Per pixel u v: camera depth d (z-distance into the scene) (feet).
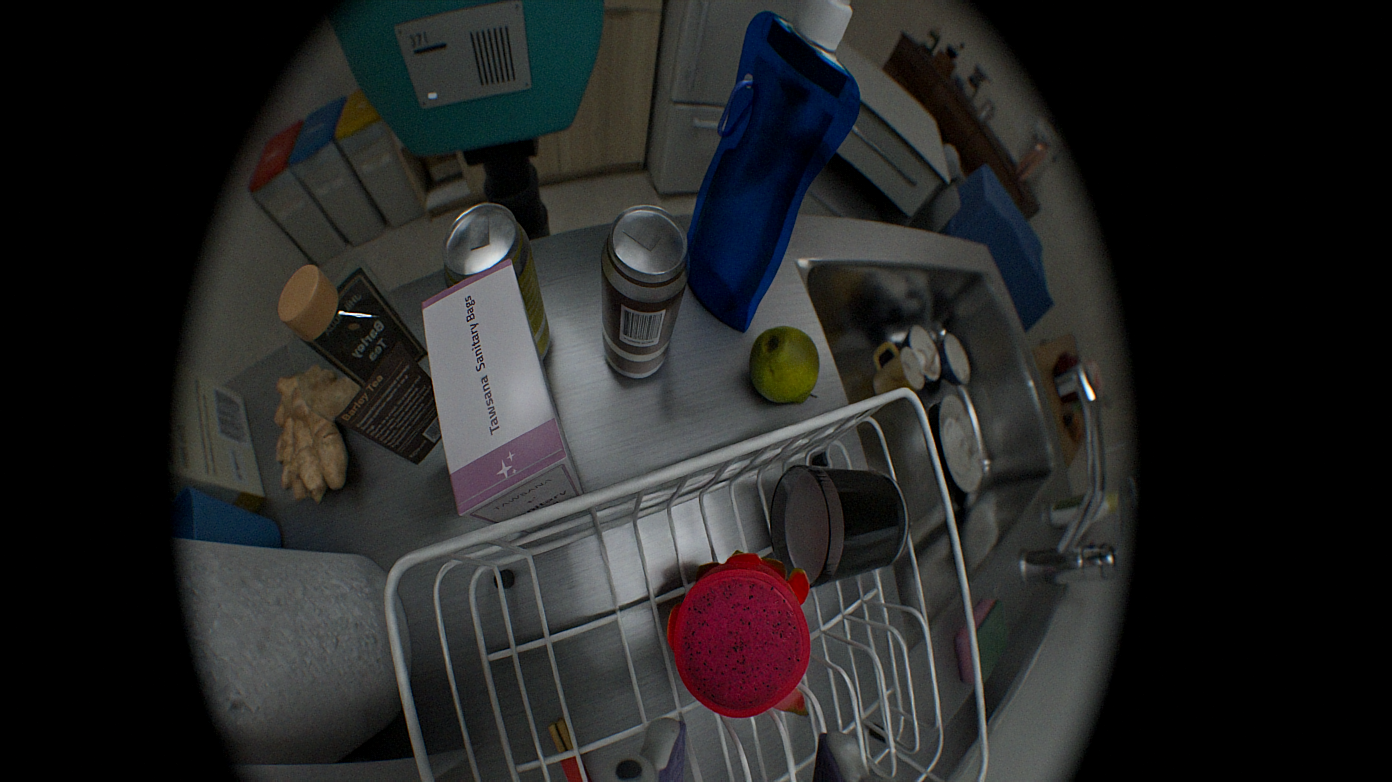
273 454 0.725
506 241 0.577
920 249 1.475
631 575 0.866
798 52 0.406
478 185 3.890
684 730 0.305
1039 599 1.075
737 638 0.597
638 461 0.932
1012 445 1.762
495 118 1.145
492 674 0.752
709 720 0.814
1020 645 0.949
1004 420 1.803
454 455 0.446
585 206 4.499
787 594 0.560
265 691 0.276
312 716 0.359
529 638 0.789
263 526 0.615
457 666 0.738
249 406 0.728
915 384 1.742
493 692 0.678
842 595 0.949
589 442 0.920
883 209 2.766
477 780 0.500
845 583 0.959
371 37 0.668
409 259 3.880
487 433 0.462
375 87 0.843
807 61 0.407
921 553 1.600
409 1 0.619
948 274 1.573
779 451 0.744
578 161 4.220
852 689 0.574
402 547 0.771
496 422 0.467
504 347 0.493
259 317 2.507
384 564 0.751
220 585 0.257
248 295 2.301
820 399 1.083
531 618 0.801
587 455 0.912
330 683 0.418
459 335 0.485
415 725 0.386
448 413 0.457
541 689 0.766
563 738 0.728
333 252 3.597
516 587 0.810
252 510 0.659
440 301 0.491
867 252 1.336
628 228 0.621
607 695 0.791
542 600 0.815
